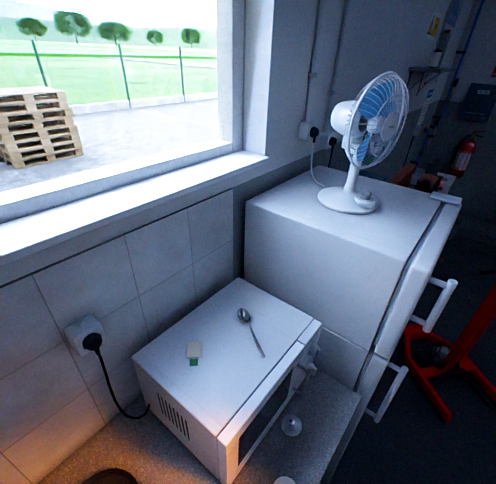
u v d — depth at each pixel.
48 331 0.651
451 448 1.727
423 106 2.818
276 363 0.816
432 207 1.038
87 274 0.674
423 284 0.757
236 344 0.860
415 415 1.878
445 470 1.633
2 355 0.592
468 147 3.253
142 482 0.800
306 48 1.021
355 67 1.374
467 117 3.211
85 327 0.686
